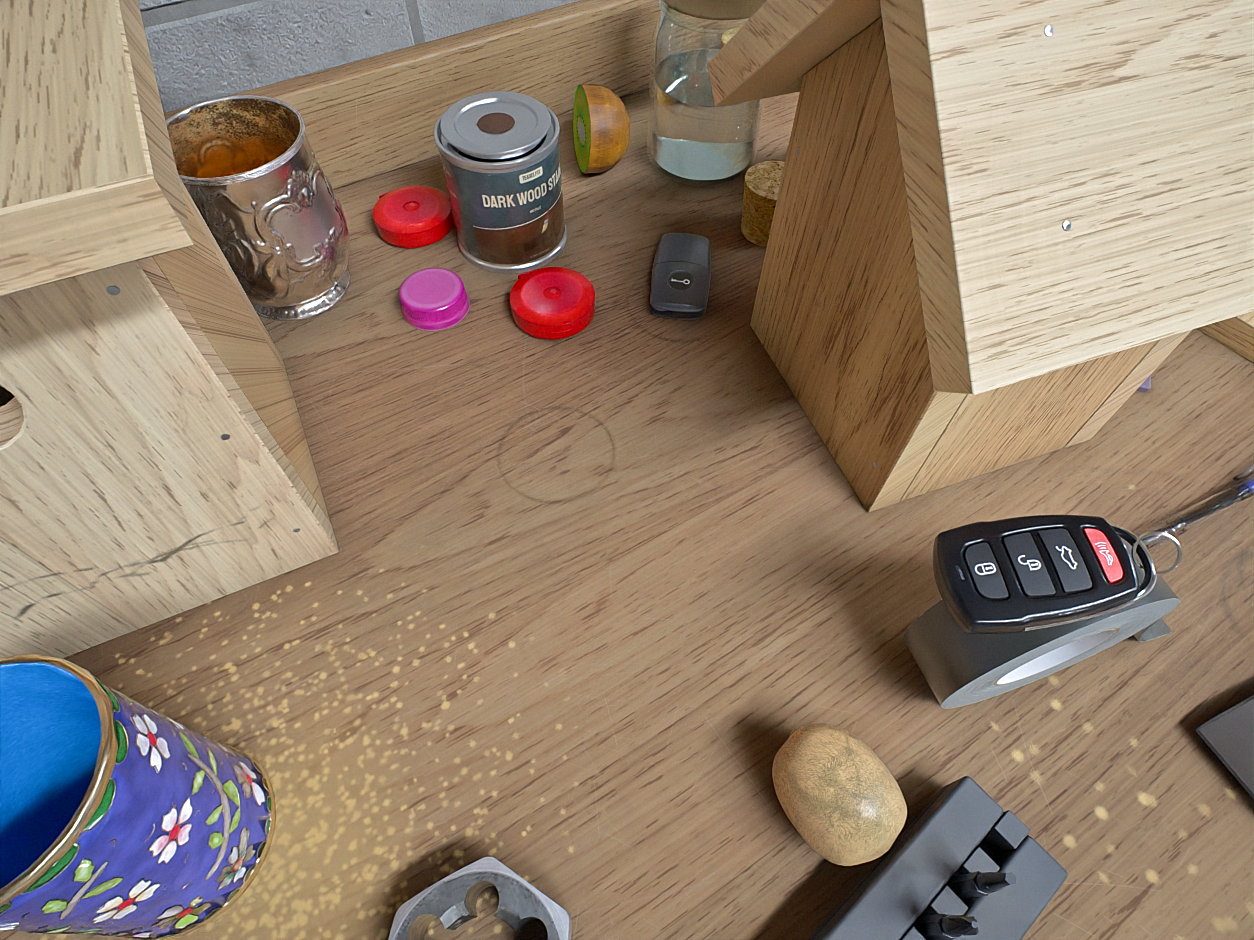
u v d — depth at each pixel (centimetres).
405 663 31.8
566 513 36.1
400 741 29.9
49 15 19.1
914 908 24.8
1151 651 32.5
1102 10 21.0
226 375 25.6
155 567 29.8
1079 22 20.9
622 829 28.2
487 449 38.3
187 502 27.8
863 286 31.2
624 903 26.8
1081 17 20.9
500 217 42.4
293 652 32.0
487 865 25.4
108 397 22.9
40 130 16.2
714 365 41.8
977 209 21.1
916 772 29.5
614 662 31.9
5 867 22.8
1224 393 41.1
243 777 26.8
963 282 21.4
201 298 26.5
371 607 33.2
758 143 54.2
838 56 28.5
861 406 34.1
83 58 17.9
